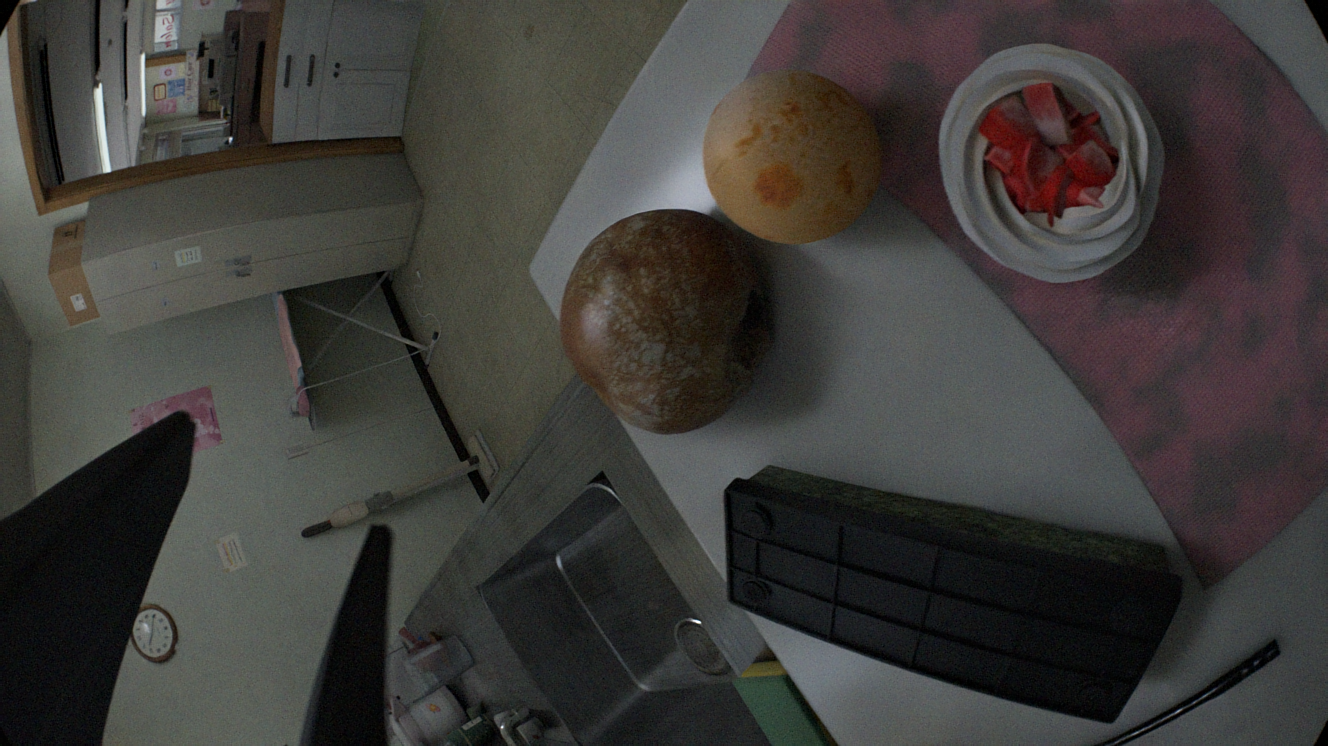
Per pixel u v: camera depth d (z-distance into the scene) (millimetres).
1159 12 76
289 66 1695
